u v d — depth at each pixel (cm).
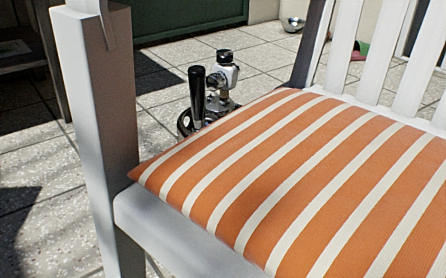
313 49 56.3
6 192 102.5
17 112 140.3
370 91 53.1
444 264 25.3
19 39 137.3
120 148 36.6
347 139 36.3
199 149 36.8
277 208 29.5
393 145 35.5
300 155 34.4
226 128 39.7
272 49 194.4
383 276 24.4
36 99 149.1
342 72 55.0
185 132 81.1
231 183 32.2
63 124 132.7
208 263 31.6
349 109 41.8
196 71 60.6
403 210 28.5
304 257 26.2
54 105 144.7
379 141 36.0
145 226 35.9
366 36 192.8
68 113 131.5
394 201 29.3
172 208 36.9
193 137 39.2
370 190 30.2
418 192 30.2
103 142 34.7
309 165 33.1
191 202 32.1
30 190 103.2
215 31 220.5
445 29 45.6
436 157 34.5
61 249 85.9
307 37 56.5
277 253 27.1
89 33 29.0
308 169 32.7
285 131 38.0
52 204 98.4
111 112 33.9
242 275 30.4
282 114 41.0
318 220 28.1
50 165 112.6
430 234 26.9
